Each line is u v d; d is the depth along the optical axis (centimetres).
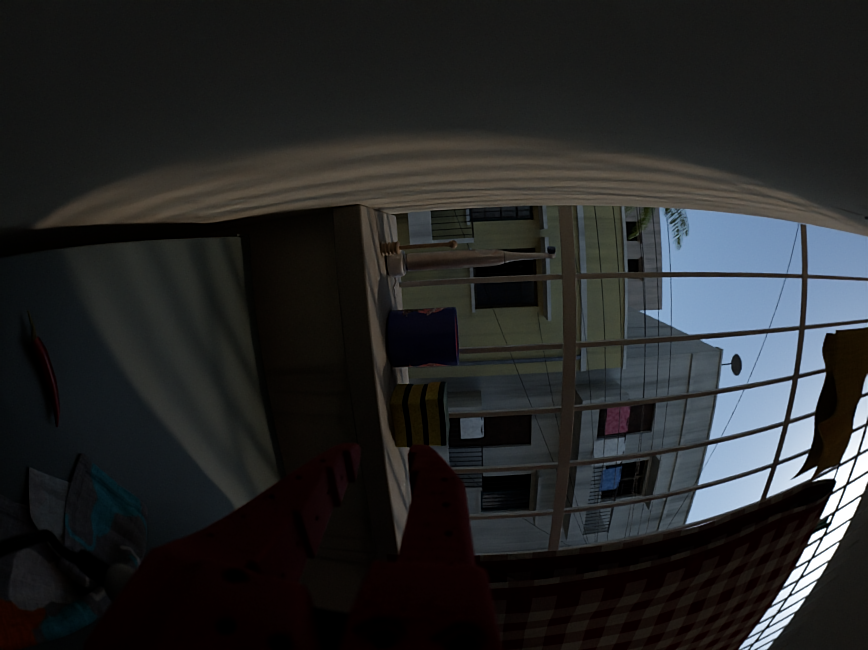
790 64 5.8
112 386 25.0
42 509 14.2
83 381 21.7
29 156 8.2
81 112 7.6
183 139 14.0
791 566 35.0
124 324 27.0
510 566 43.1
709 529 39.1
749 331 65.7
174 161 16.8
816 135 10.2
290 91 12.0
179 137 13.6
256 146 18.0
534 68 11.4
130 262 27.7
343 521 64.9
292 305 58.0
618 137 19.7
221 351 42.4
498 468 77.7
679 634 39.2
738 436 70.3
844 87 5.0
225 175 22.8
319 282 56.9
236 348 45.7
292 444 62.8
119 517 22.2
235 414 44.2
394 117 16.7
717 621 38.2
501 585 38.8
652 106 13.6
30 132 6.7
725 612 37.6
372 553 65.8
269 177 26.2
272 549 6.9
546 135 20.5
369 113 15.8
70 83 5.7
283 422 62.1
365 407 54.3
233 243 45.3
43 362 16.8
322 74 11.0
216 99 11.0
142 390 28.8
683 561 36.1
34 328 16.2
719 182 29.8
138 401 28.1
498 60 10.8
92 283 23.1
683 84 10.5
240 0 5.7
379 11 7.5
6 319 14.1
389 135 19.7
